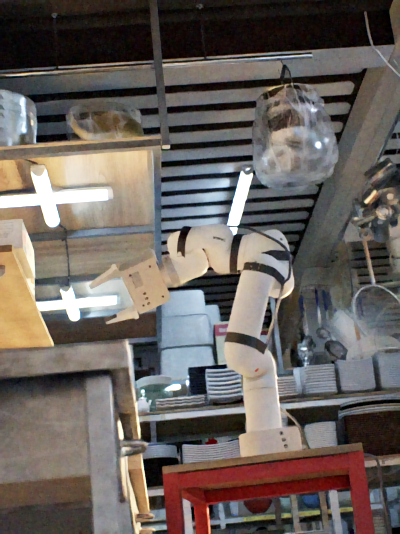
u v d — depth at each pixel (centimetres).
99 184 378.6
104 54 382.8
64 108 445.5
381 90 423.2
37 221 407.8
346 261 549.2
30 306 262.7
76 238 422.4
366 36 389.8
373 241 609.0
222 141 500.9
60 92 431.6
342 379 455.0
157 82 353.5
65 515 203.8
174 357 606.3
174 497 198.2
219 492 236.4
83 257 454.3
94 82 393.9
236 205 564.2
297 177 545.1
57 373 142.4
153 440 497.3
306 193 568.2
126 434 202.5
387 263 707.3
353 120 470.6
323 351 621.1
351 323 553.5
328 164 532.4
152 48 384.5
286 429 214.1
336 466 195.2
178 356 606.6
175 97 445.8
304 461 196.5
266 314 804.5
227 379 453.6
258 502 598.6
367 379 455.7
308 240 617.8
